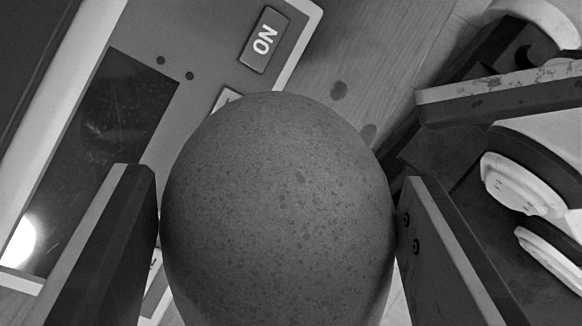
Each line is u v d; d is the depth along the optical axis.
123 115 0.277
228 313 0.101
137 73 0.275
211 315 0.103
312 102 0.119
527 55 0.883
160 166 0.291
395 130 1.060
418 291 0.108
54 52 0.257
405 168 0.930
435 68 1.131
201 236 0.102
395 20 0.332
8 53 0.250
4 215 0.270
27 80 0.251
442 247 0.096
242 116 0.111
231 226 0.099
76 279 0.078
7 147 0.260
